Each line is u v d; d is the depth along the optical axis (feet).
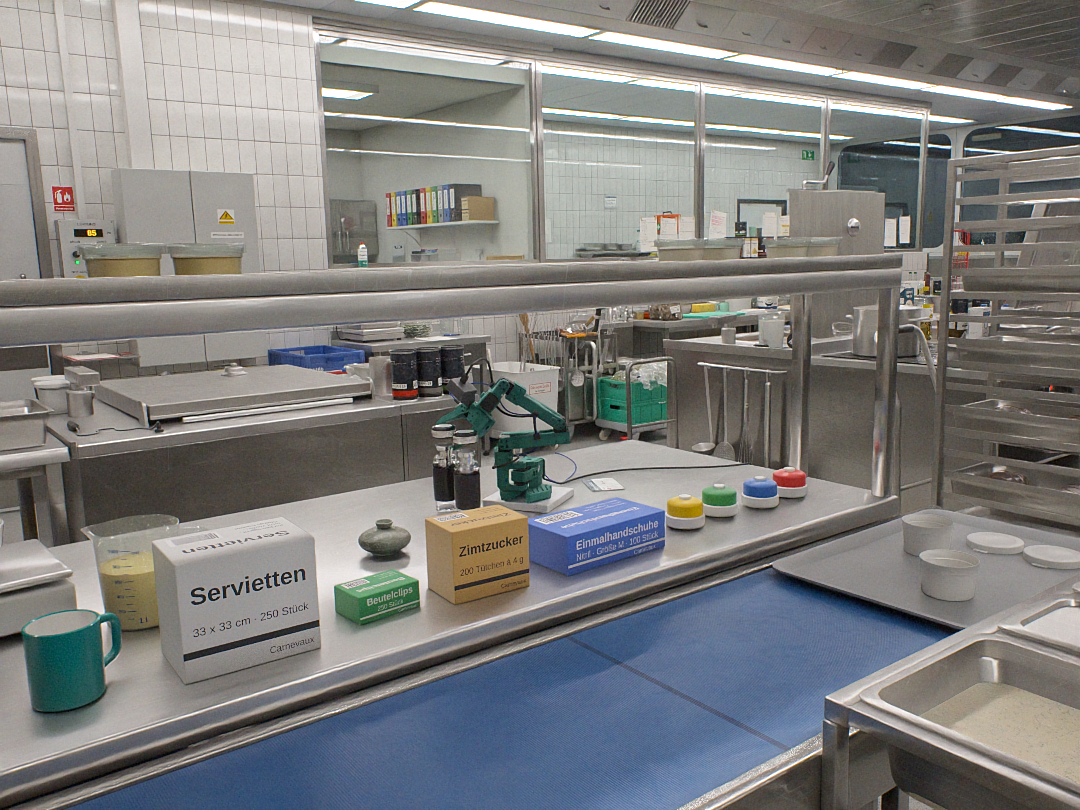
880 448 6.022
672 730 3.420
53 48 16.963
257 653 3.746
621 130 38.801
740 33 24.127
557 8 20.739
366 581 4.320
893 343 5.901
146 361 17.867
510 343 23.912
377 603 4.181
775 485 5.852
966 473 11.176
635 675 3.870
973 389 10.471
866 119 38.636
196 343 18.394
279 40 19.404
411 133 28.893
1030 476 11.102
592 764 3.205
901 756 3.114
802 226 15.518
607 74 25.318
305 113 19.918
